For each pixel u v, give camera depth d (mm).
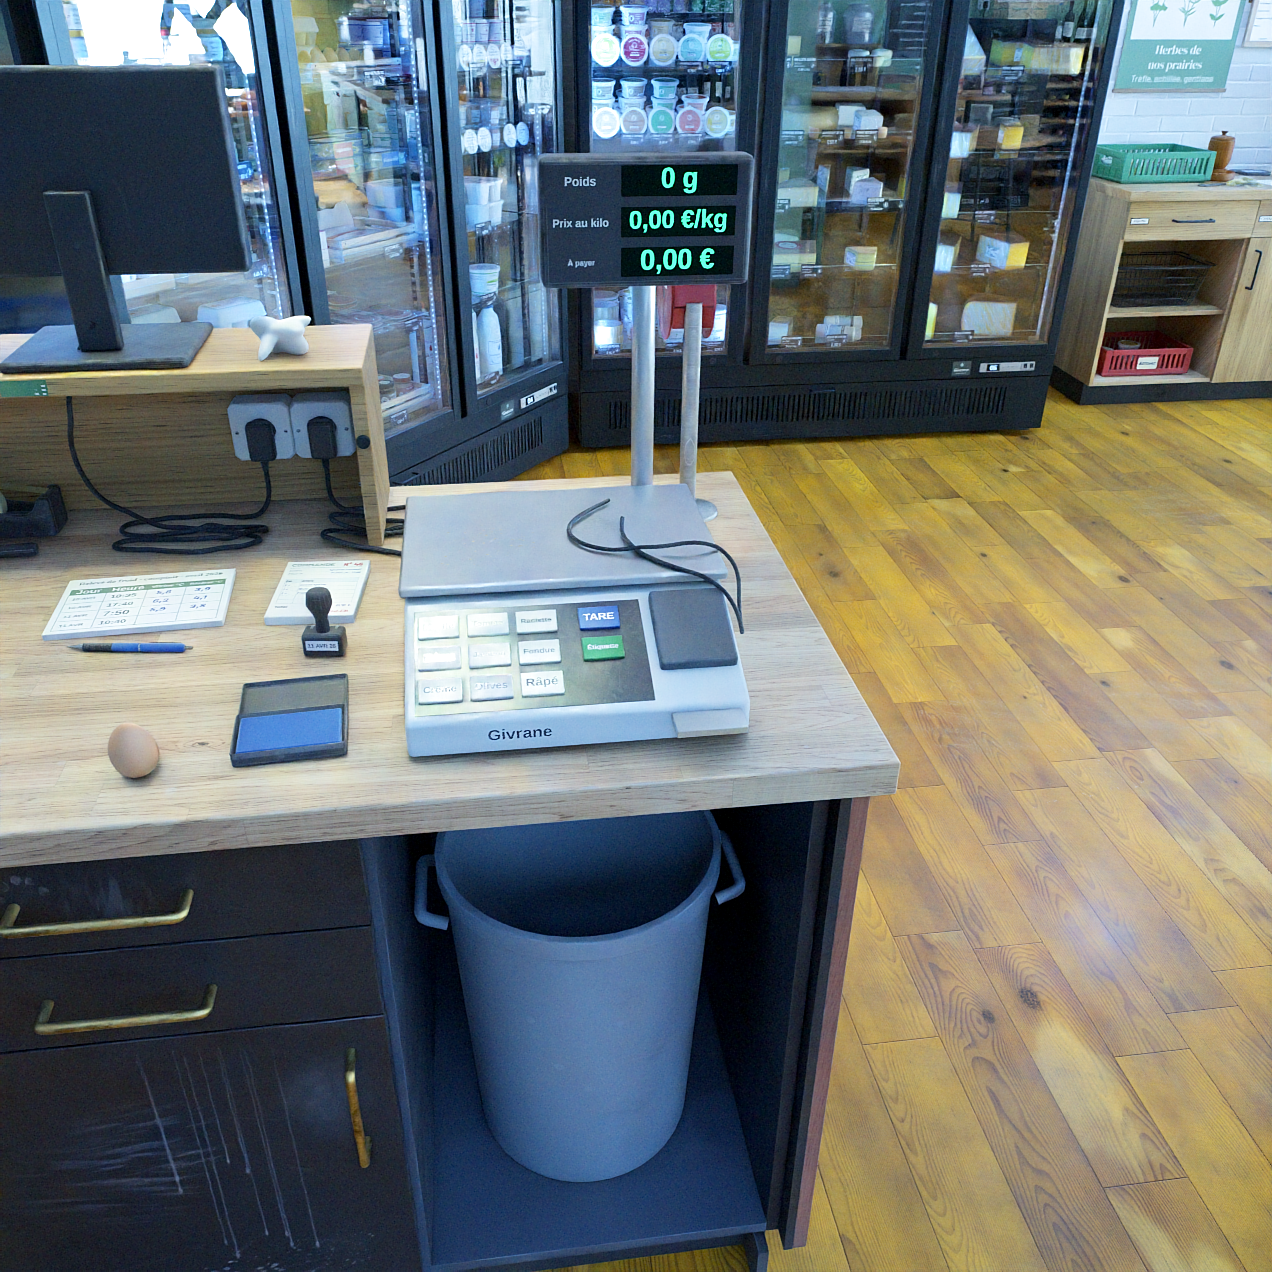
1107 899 2256
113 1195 1295
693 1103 1699
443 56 3221
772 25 3725
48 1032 1106
